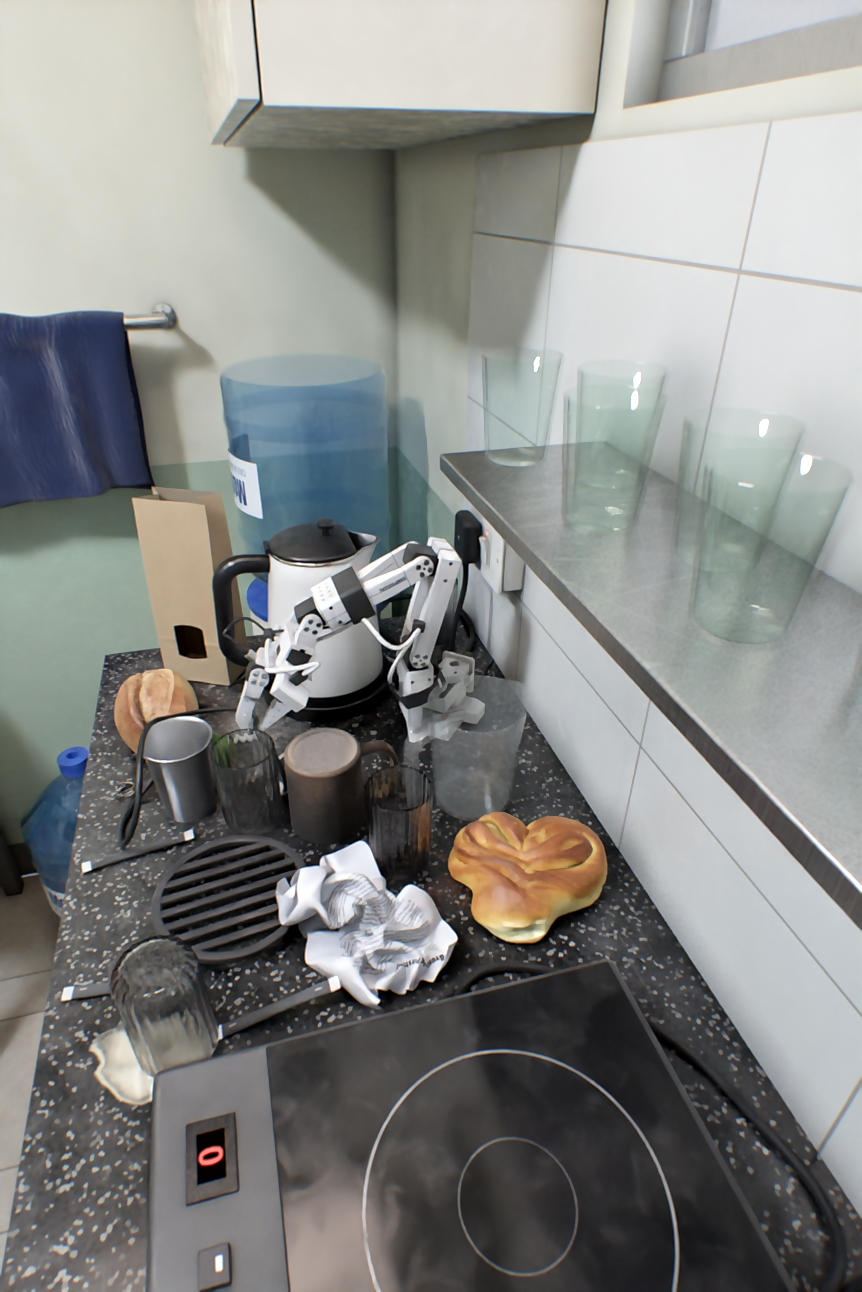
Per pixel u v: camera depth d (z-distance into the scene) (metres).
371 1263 0.424
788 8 0.481
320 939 0.674
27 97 1.093
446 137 0.919
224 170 1.200
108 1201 0.507
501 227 0.845
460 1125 0.487
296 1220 0.442
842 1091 0.499
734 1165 0.525
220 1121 0.490
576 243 0.685
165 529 0.927
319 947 0.672
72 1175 0.520
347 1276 0.419
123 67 1.103
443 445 1.201
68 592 1.497
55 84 1.093
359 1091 0.505
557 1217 0.443
